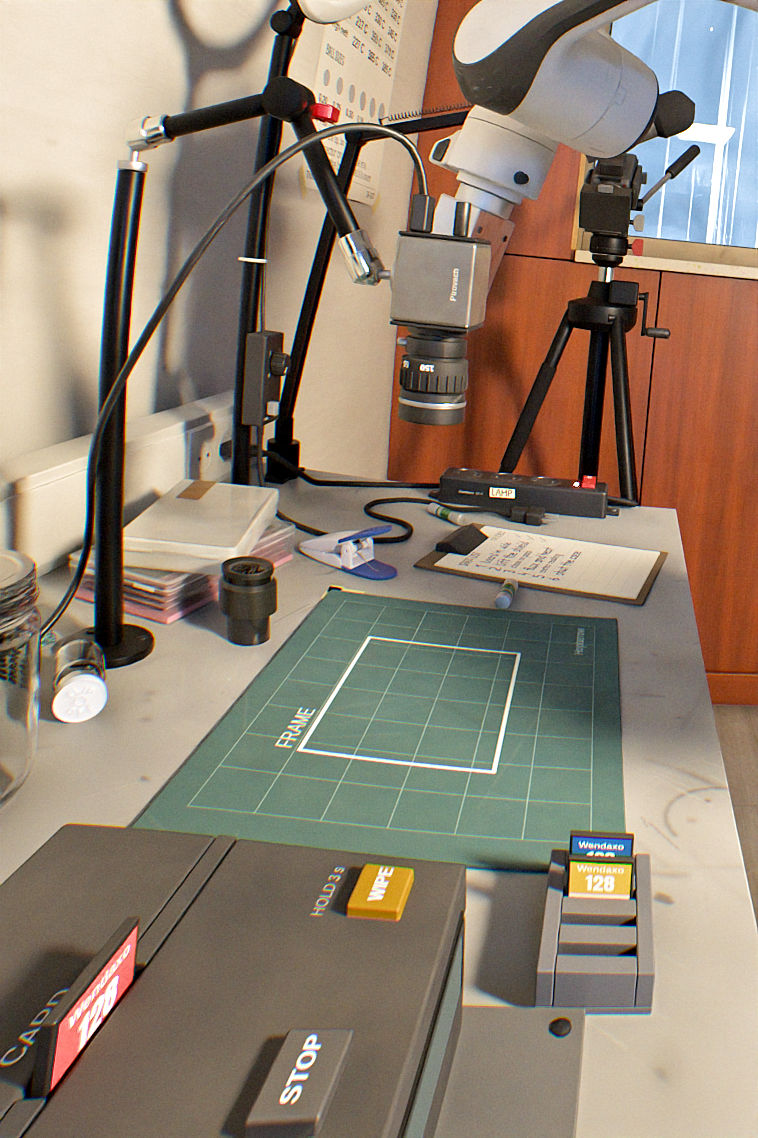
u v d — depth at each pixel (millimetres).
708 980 298
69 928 203
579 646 630
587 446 1480
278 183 1156
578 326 1465
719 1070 255
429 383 500
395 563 752
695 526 1972
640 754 485
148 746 391
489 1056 247
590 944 291
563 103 646
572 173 1964
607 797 428
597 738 493
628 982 276
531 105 636
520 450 1470
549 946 285
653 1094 244
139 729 403
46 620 496
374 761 423
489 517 943
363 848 347
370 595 660
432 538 840
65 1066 170
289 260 1227
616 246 1486
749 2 592
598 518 998
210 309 970
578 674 581
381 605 644
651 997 277
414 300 494
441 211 693
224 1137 160
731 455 1991
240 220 1040
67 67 633
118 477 482
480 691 532
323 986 198
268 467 946
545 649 616
